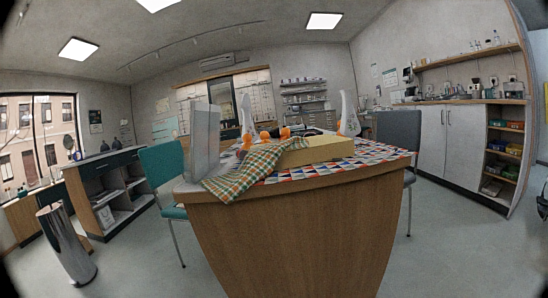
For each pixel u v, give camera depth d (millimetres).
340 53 3668
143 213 1623
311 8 2153
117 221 1189
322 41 3566
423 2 1169
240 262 425
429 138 1383
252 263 427
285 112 3842
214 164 561
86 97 1958
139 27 1531
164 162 927
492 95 580
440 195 1117
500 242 307
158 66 3099
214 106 519
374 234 433
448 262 489
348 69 3739
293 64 3675
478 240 464
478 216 630
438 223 820
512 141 531
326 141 497
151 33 1816
